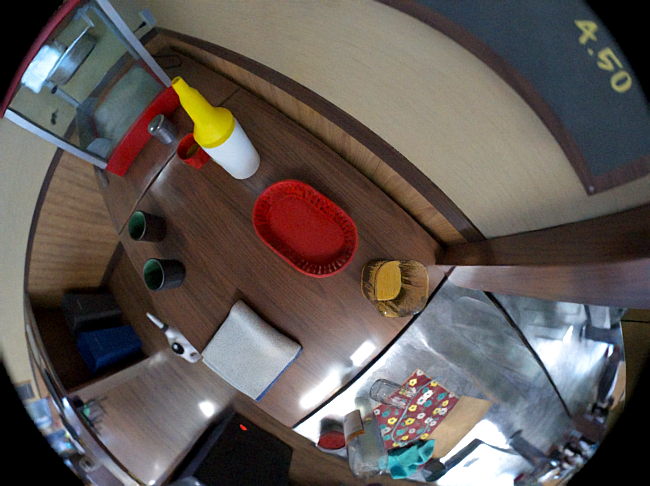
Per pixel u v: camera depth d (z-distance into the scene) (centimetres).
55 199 57.9
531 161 17.2
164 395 129.7
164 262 45.4
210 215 54.8
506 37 8.1
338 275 52.6
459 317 50.5
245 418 128.9
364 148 48.2
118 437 111.4
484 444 40.0
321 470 119.7
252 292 52.3
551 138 12.7
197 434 114.5
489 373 47.6
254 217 46.7
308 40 27.3
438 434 45.0
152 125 48.9
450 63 16.4
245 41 36.9
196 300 52.0
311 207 51.8
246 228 54.2
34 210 41.8
